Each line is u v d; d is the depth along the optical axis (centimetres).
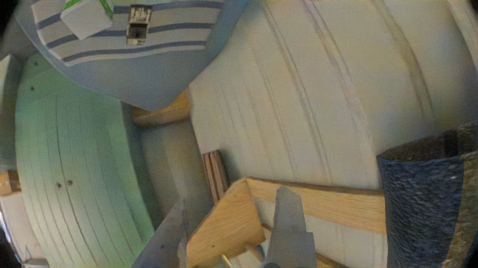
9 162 33.6
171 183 124.2
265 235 49.3
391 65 12.5
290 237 5.4
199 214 127.9
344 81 18.3
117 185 71.8
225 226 45.6
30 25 6.9
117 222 67.3
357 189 19.0
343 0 14.3
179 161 130.3
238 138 54.0
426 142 5.2
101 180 68.4
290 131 30.4
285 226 7.1
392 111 13.7
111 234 64.0
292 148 31.1
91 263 52.9
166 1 18.3
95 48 19.5
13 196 47.7
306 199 27.4
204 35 29.3
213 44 33.5
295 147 30.2
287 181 35.0
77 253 50.4
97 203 64.7
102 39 18.8
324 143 23.8
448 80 7.4
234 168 65.7
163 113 103.3
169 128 131.9
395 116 13.5
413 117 11.7
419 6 7.4
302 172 29.9
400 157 6.2
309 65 22.5
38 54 56.0
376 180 16.8
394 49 11.6
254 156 46.7
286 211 8.3
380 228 14.8
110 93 35.1
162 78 39.8
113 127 76.2
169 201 120.5
